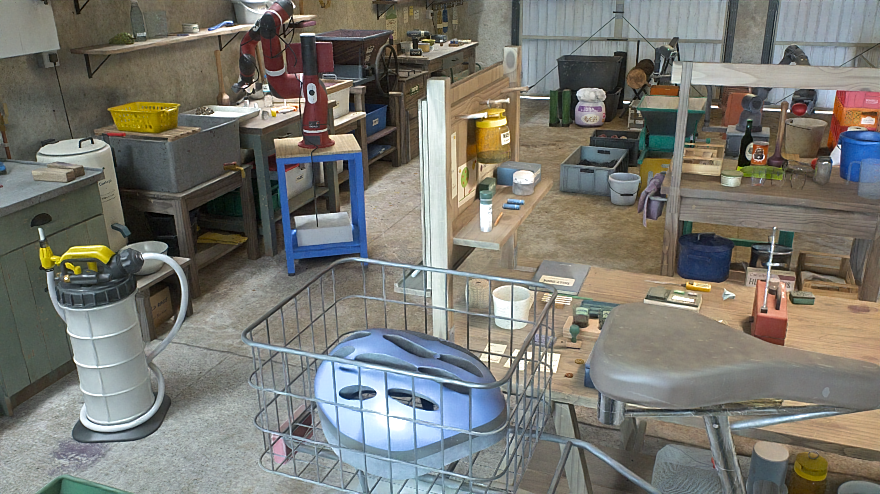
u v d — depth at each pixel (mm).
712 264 3575
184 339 3696
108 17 4048
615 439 2891
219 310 3987
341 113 5583
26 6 3373
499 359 1955
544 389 923
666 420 1737
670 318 811
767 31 8116
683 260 3653
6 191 3079
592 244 4764
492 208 2101
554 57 9086
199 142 4028
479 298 2214
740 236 4846
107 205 3660
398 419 841
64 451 2880
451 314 1955
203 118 4417
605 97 7734
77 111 3931
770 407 746
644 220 3566
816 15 7965
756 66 3066
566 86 8025
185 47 4633
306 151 4189
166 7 4441
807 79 3016
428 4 8002
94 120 4043
